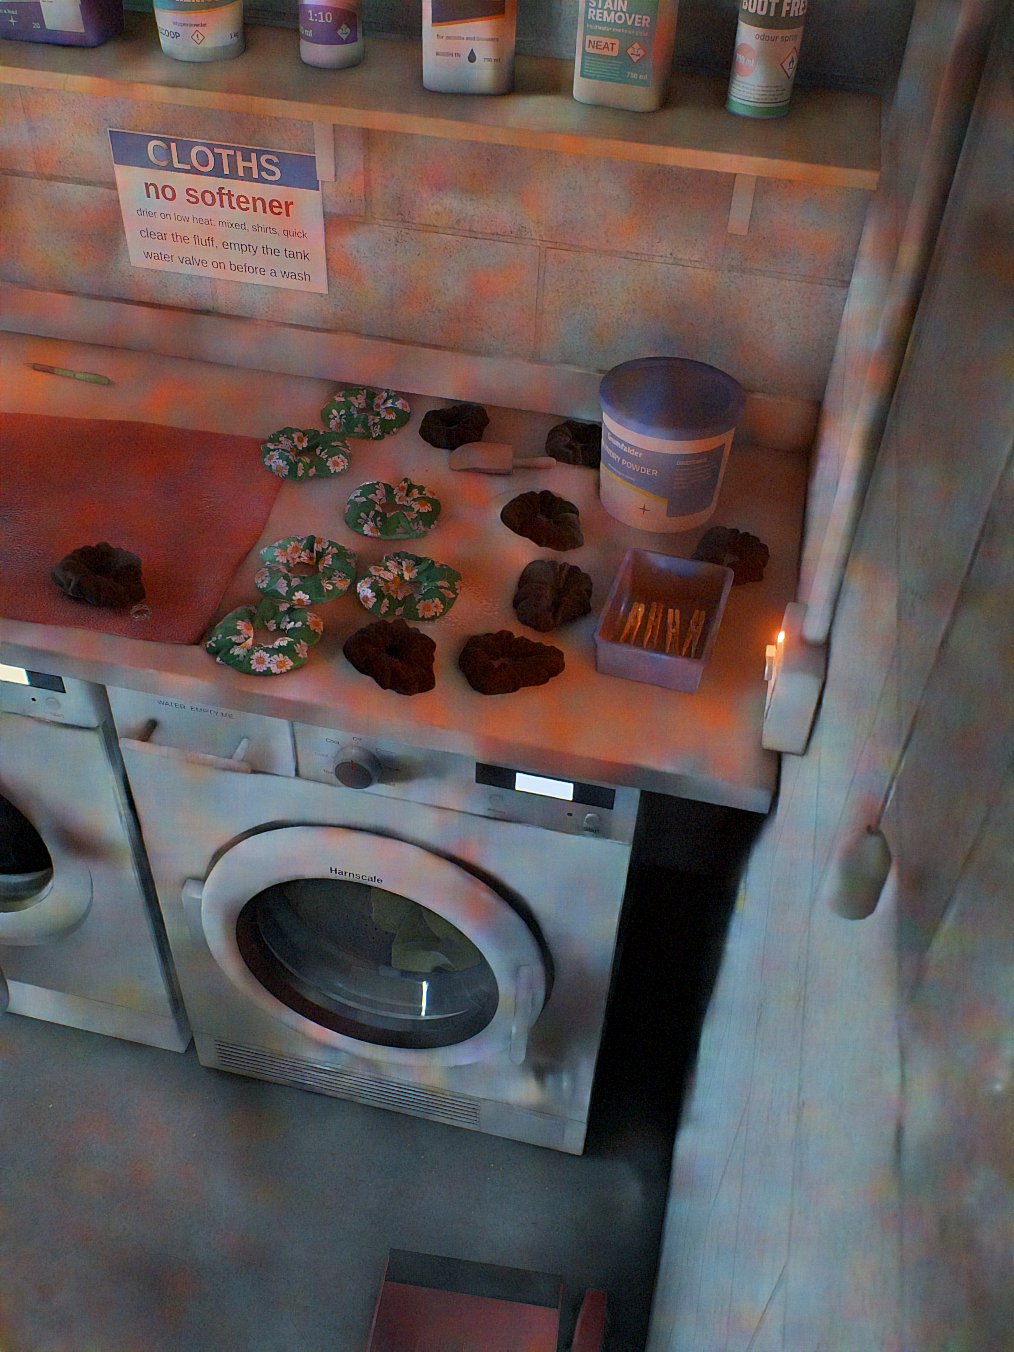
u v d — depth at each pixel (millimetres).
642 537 1457
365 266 1597
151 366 1710
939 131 691
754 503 1520
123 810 1536
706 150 1176
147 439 1567
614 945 1458
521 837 1365
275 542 1420
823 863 759
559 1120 1757
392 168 1504
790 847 968
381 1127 1849
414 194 1519
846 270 1461
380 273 1598
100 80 1264
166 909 1624
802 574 1372
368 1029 1654
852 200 1407
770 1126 780
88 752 1461
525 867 1398
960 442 560
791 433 1595
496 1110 1779
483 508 1488
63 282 1715
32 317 1744
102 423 1589
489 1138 1843
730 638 1326
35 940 1788
